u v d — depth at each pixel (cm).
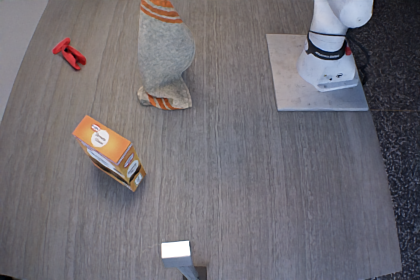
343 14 70.5
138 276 76.9
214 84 103.8
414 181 168.5
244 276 77.1
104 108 100.0
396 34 225.6
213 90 102.7
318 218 83.8
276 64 106.1
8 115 99.6
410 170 171.8
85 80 105.5
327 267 77.5
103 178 89.2
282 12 120.5
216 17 118.7
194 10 120.7
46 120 98.3
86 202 85.8
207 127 96.6
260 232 82.4
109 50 111.7
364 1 67.2
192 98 101.4
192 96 101.7
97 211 84.7
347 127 96.6
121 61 109.0
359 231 81.6
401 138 181.9
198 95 101.9
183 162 91.5
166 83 102.5
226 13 119.8
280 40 111.3
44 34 118.0
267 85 103.7
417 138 181.8
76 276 76.0
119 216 84.2
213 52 110.2
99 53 111.2
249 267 78.2
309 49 94.3
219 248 80.5
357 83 102.0
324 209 84.9
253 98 101.3
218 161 91.6
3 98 99.6
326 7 83.2
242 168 90.6
